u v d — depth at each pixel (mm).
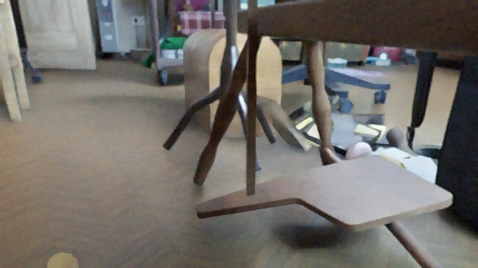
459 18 249
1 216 796
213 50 1281
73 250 685
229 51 1077
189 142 1344
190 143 1333
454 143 862
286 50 4222
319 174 780
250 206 718
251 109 683
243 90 1127
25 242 705
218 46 1280
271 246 717
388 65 4755
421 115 850
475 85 788
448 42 260
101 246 700
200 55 1417
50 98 2043
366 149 1129
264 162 1167
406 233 569
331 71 2083
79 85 2499
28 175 1012
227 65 1084
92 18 4486
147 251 689
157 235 742
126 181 993
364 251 710
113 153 1205
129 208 848
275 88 1382
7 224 765
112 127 1508
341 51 4344
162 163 1131
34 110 1755
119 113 1749
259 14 659
